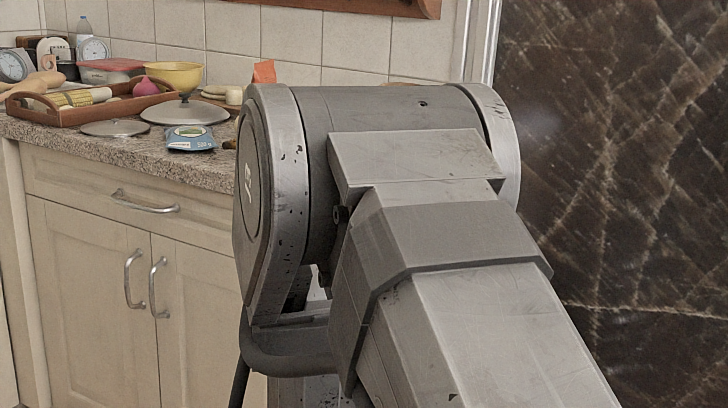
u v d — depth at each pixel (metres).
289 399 0.283
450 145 0.195
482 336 0.148
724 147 0.506
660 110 0.520
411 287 0.155
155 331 1.474
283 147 0.186
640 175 0.541
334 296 0.188
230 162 1.259
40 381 1.736
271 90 0.199
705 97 0.503
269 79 1.184
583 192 0.567
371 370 0.167
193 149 1.303
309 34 1.743
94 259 1.516
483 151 0.196
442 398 0.138
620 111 0.535
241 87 1.818
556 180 0.576
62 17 2.197
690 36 0.496
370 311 0.163
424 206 0.171
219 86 1.810
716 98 0.500
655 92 0.519
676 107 0.514
